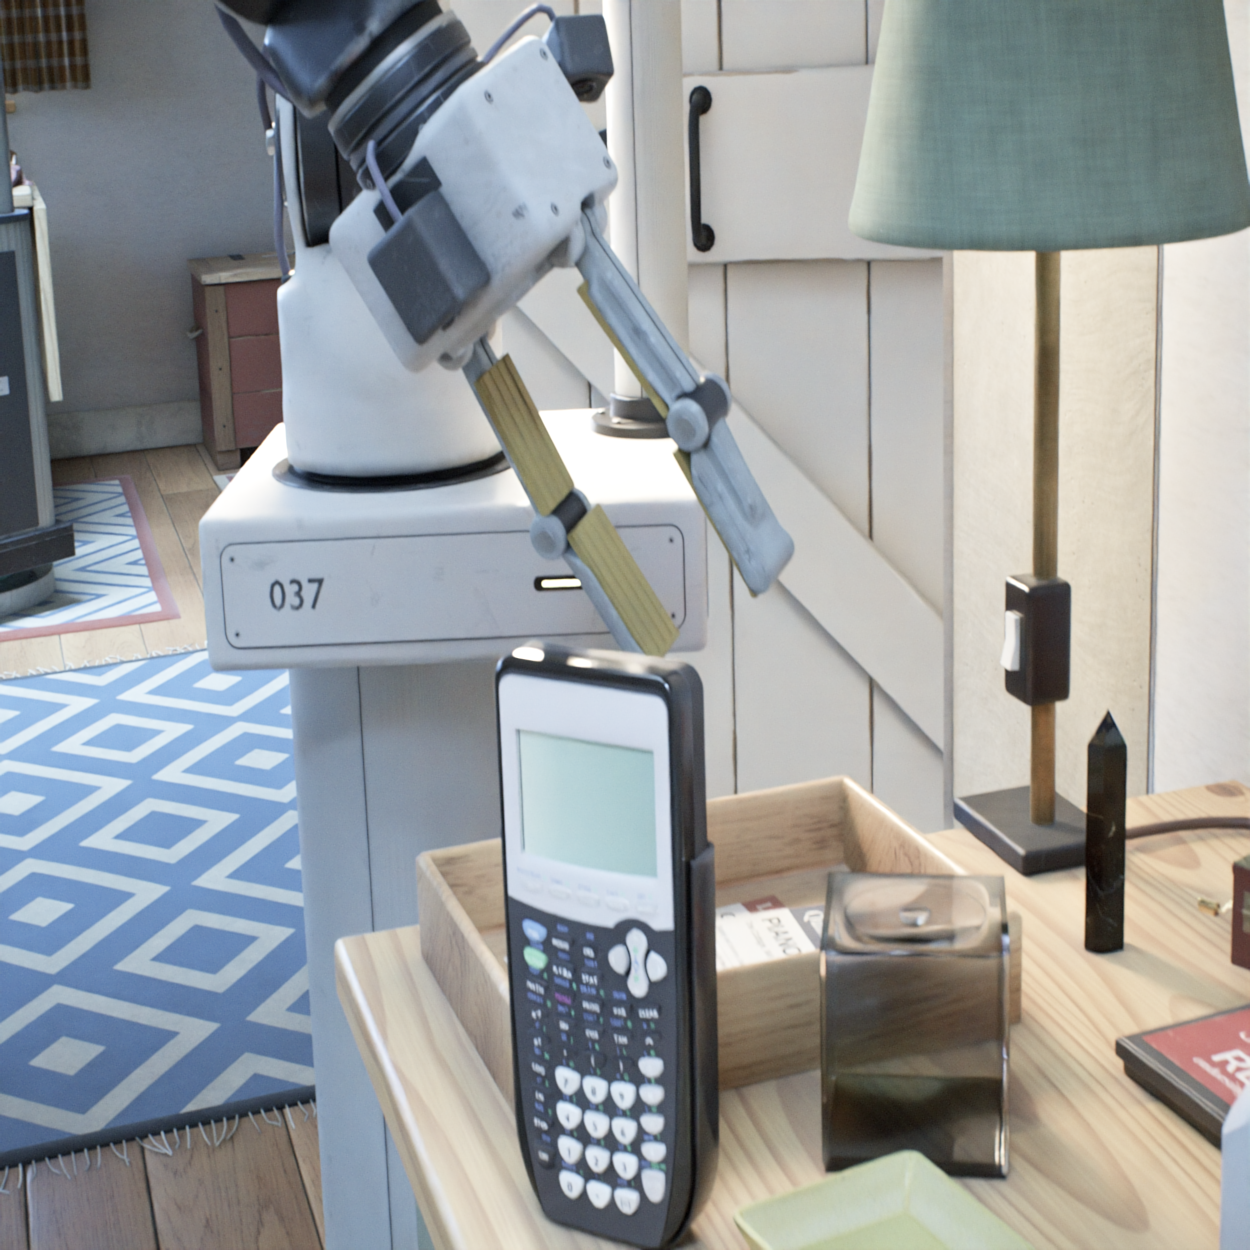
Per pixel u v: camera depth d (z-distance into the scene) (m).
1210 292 1.263
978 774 1.627
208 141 6.571
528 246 0.794
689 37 1.905
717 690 2.027
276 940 3.165
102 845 3.554
